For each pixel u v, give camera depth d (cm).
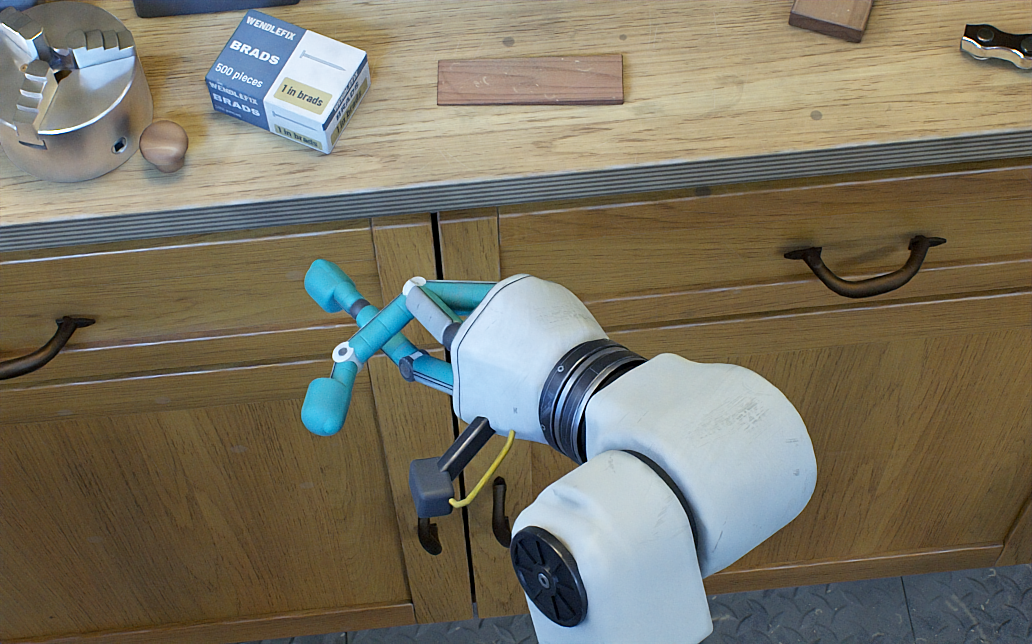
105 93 112.2
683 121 117.0
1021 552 183.5
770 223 124.4
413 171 115.6
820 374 145.4
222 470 150.3
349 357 96.7
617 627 77.6
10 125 111.3
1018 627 194.3
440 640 194.9
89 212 114.7
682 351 138.2
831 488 166.1
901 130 116.3
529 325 88.5
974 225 127.3
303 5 122.0
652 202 119.4
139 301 125.4
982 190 122.0
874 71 118.5
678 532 78.5
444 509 89.4
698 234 124.7
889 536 178.0
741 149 115.9
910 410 153.0
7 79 112.8
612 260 126.7
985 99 117.3
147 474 149.6
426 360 99.3
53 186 115.7
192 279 123.5
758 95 117.8
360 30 120.9
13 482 148.4
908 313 136.3
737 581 183.0
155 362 131.7
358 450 149.5
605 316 132.2
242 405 140.4
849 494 167.7
